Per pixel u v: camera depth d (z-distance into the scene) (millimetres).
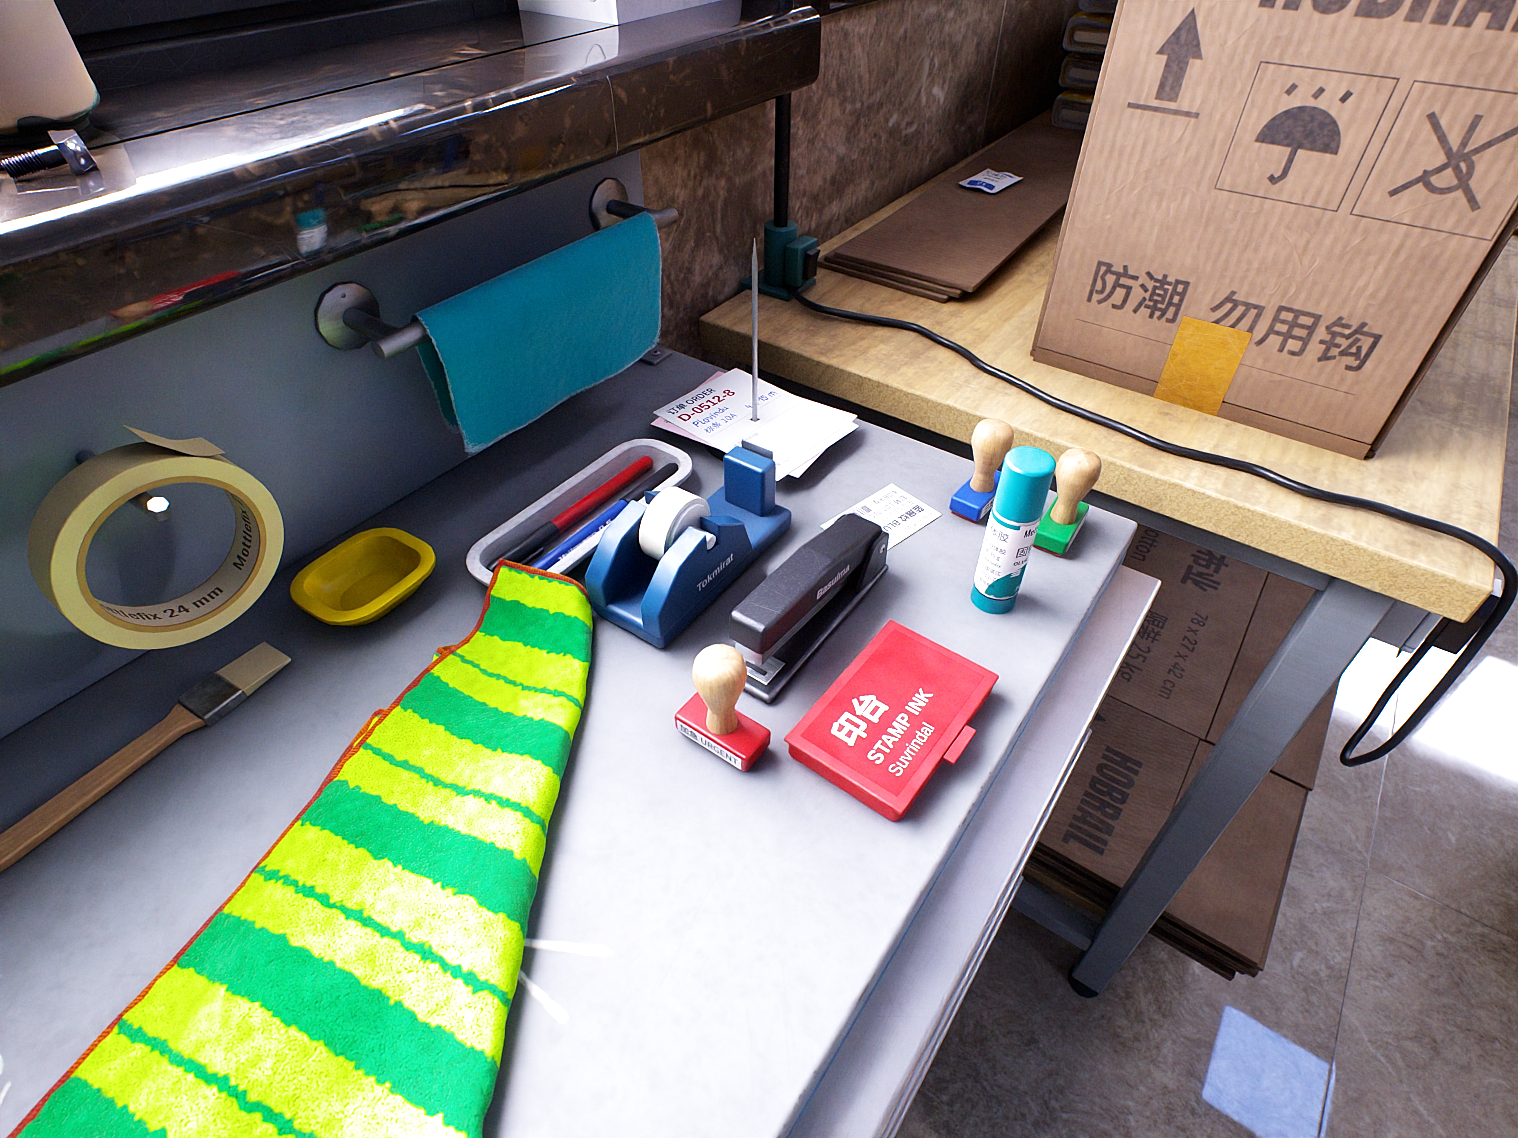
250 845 376
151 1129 284
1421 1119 975
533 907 355
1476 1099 990
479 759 398
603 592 460
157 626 401
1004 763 436
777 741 418
